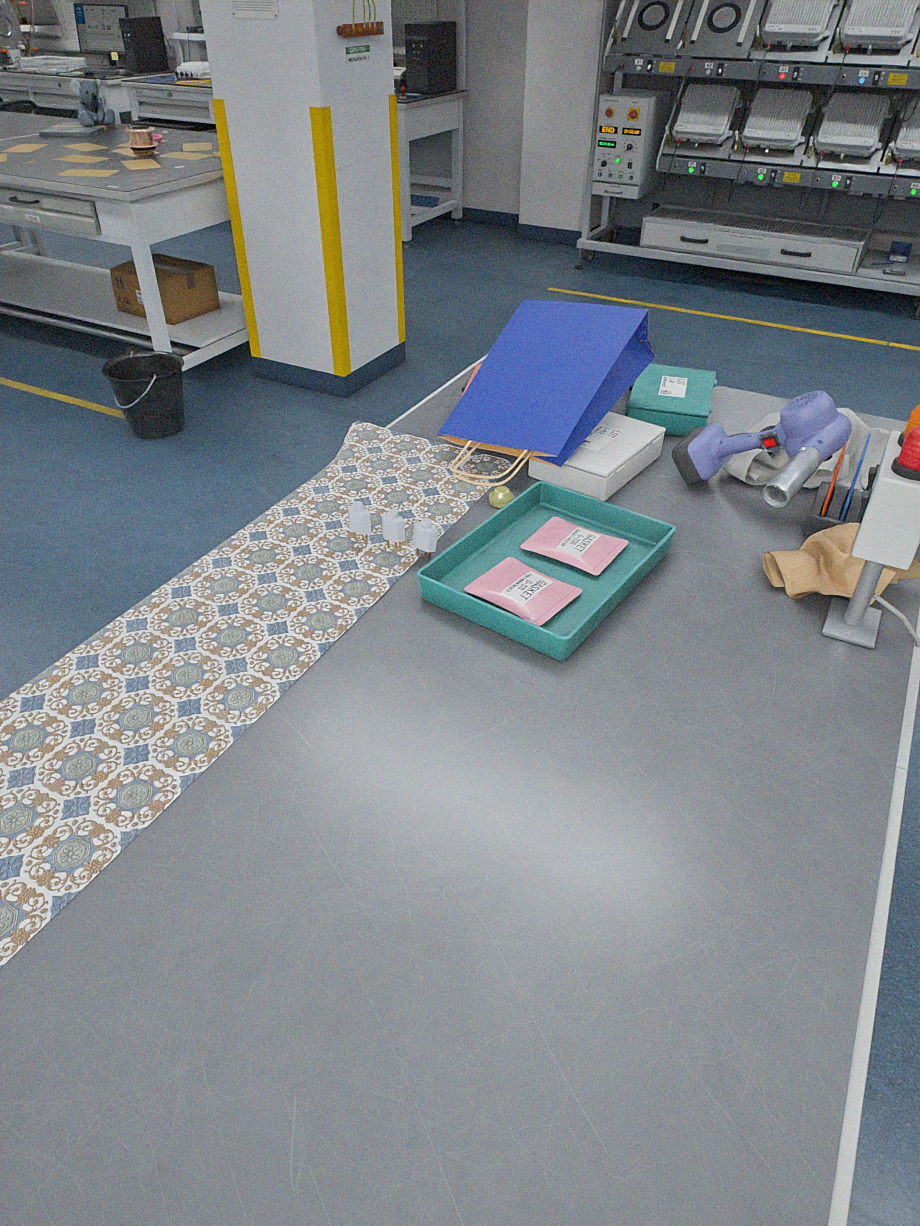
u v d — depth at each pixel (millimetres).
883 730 882
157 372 3106
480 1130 575
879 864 749
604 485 1239
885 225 4711
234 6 2889
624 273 5154
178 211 3242
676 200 5154
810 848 762
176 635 997
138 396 3147
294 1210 537
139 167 3326
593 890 726
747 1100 592
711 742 867
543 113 5286
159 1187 547
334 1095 592
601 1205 541
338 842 764
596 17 4862
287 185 3182
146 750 850
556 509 1230
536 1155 563
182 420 3342
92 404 3547
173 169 3309
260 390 3680
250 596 1059
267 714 894
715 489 1291
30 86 6338
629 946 684
